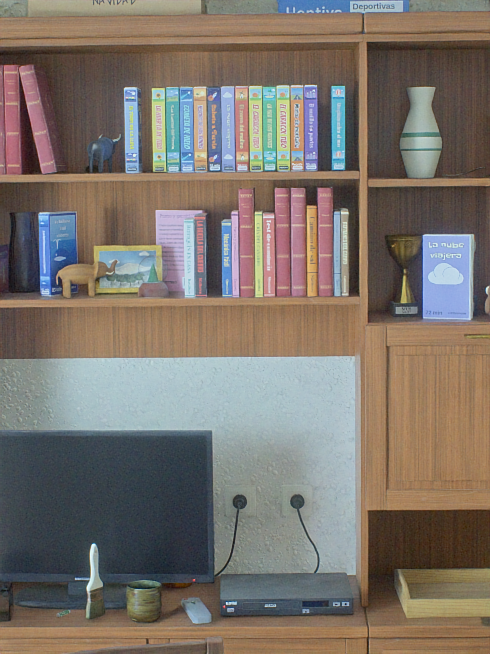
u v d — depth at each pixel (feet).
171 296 12.527
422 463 12.366
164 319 13.307
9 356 13.375
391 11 12.237
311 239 12.354
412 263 13.204
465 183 12.187
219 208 13.192
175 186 13.181
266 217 12.349
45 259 12.622
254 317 13.287
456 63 13.012
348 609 12.302
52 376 13.418
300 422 13.409
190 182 13.174
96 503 12.736
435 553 13.473
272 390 13.385
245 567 13.561
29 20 12.047
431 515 13.437
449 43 12.336
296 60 13.041
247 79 13.068
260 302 12.329
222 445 13.448
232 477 13.477
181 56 13.061
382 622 12.133
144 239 13.237
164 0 12.193
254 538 13.531
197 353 13.332
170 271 12.986
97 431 12.666
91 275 12.535
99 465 12.700
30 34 12.059
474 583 13.095
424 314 12.584
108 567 12.790
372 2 12.238
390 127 13.083
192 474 12.662
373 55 13.021
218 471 13.474
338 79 13.050
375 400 12.313
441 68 13.019
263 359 13.357
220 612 12.307
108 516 12.742
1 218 13.247
